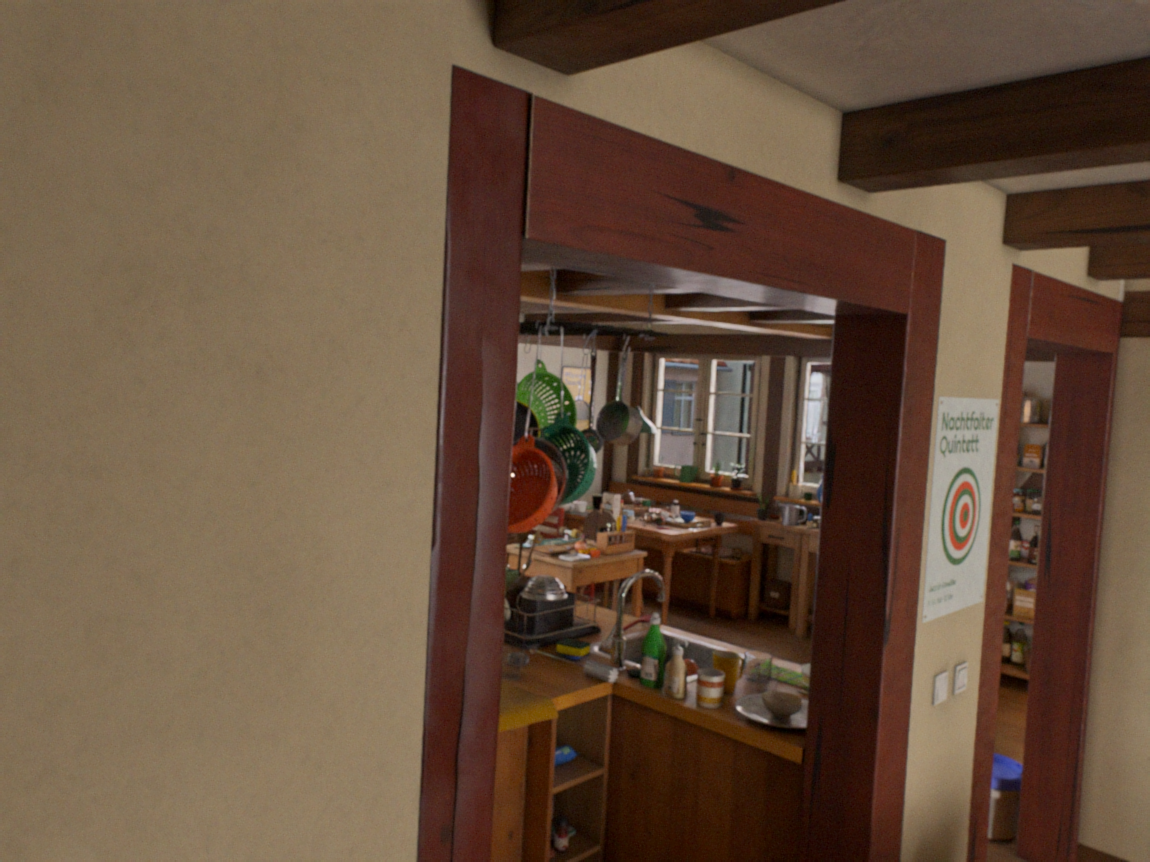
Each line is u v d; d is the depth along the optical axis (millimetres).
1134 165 2223
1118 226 2396
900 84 1717
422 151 1163
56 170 870
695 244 1582
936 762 2550
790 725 2558
